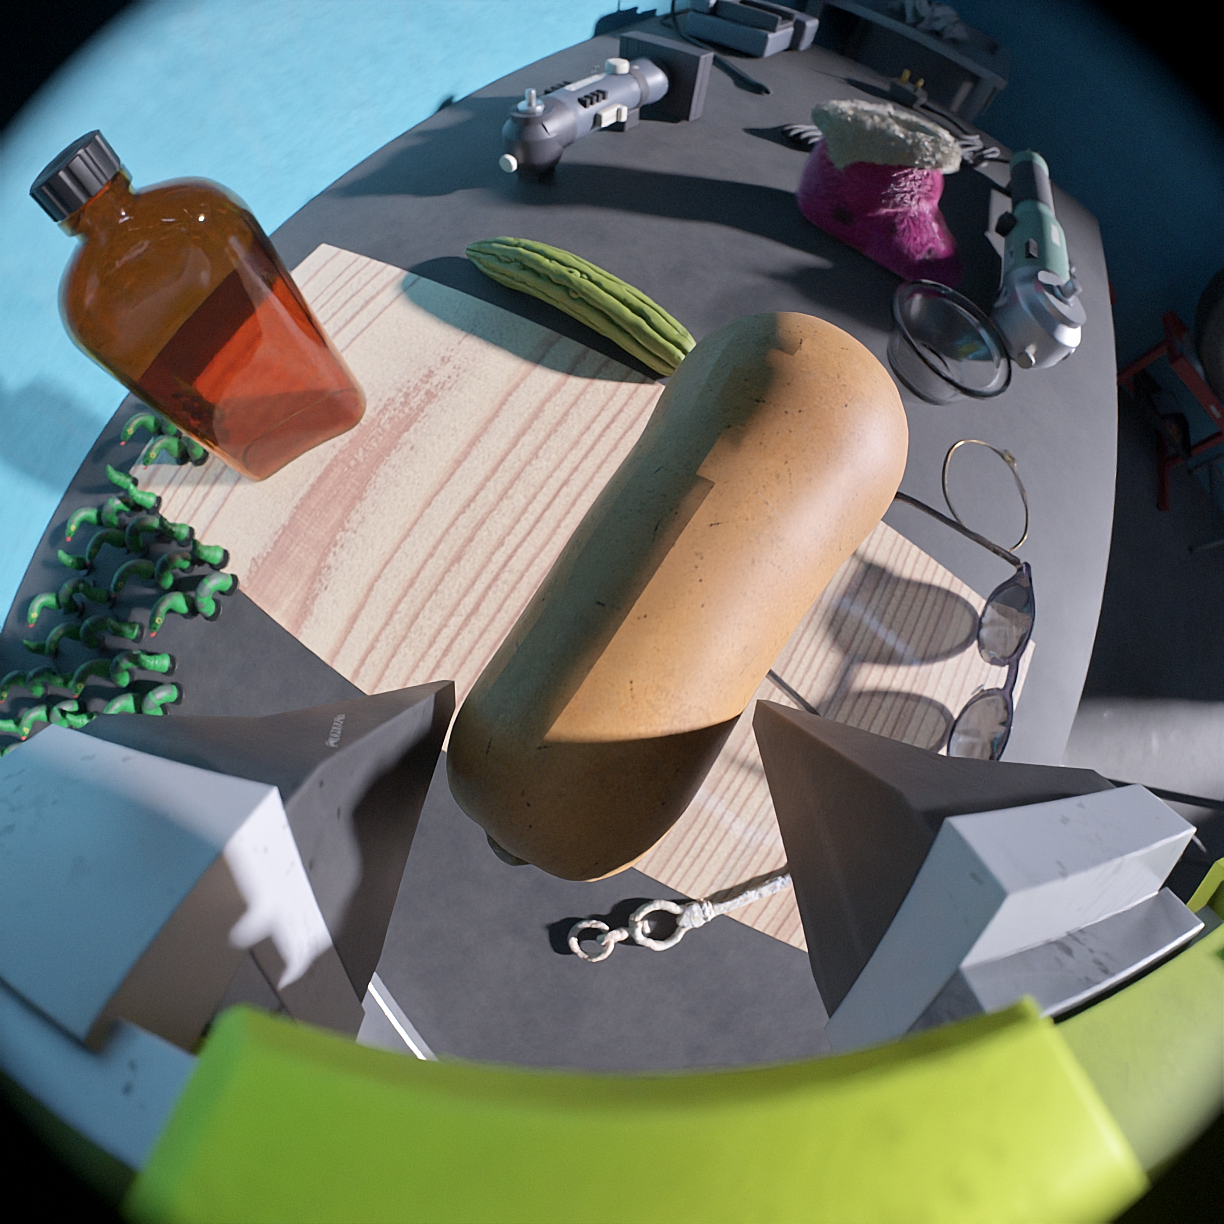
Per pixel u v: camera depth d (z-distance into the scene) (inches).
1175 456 52.15
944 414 11.61
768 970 8.90
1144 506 54.41
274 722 2.21
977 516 11.09
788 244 12.44
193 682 9.24
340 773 1.98
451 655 9.73
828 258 12.45
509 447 10.59
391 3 8.06
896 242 11.35
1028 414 11.97
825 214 11.91
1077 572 11.08
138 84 4.53
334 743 2.07
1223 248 26.58
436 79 12.28
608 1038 8.45
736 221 12.49
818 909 2.46
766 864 9.32
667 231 12.20
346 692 9.48
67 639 9.07
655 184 12.66
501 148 12.82
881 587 10.52
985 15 24.62
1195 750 47.55
